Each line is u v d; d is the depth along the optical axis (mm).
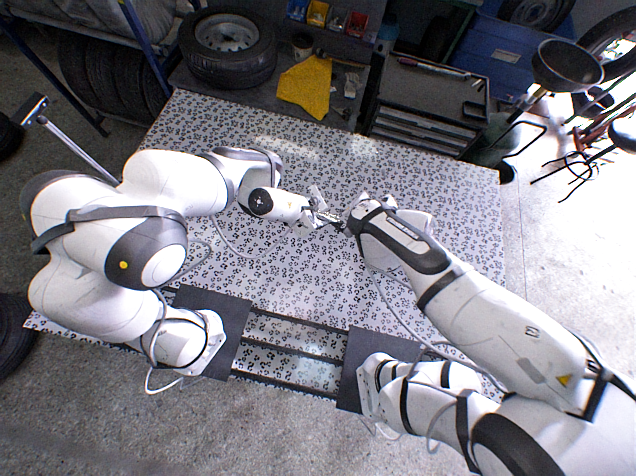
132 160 334
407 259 381
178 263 337
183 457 1446
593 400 239
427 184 1245
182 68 1463
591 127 2555
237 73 1331
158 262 304
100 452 1415
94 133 2172
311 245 1063
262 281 987
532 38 2181
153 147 1157
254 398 1588
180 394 1555
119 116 2046
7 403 1449
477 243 1152
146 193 333
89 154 2093
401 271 1063
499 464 245
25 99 2225
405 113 1456
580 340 266
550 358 244
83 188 305
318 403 1615
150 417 1497
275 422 1554
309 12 1382
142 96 1714
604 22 2025
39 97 698
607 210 2466
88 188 308
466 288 330
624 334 2008
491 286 325
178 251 330
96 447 1421
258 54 1332
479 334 293
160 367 516
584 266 2202
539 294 2058
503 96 2673
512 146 1781
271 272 1003
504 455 242
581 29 2422
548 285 2097
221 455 1468
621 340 1987
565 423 245
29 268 1725
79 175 325
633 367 1917
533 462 228
